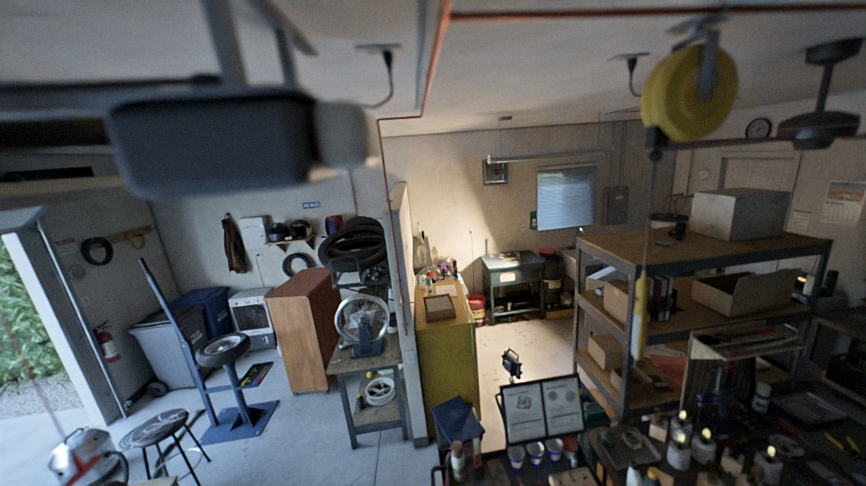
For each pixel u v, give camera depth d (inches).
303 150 19.67
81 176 107.13
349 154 20.75
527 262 171.12
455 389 105.71
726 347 62.36
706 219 78.76
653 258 66.86
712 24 32.46
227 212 163.08
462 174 175.22
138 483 83.47
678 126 33.59
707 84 32.35
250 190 20.06
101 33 24.39
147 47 27.71
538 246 193.14
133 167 18.19
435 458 102.81
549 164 180.67
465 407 99.20
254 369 123.05
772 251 67.79
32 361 145.12
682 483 58.87
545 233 191.53
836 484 56.30
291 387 133.86
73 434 101.02
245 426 121.04
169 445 113.70
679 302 81.08
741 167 154.66
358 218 125.19
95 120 59.47
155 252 158.10
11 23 21.87
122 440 119.33
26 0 19.30
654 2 26.48
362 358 101.36
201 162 18.61
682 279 93.90
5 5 19.65
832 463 60.34
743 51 45.12
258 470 103.36
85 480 98.66
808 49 46.04
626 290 72.92
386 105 67.79
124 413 129.47
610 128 180.17
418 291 125.79
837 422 68.46
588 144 180.81
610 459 63.79
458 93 60.40
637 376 81.10
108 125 17.61
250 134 18.59
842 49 43.10
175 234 162.66
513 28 29.82
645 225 199.72
